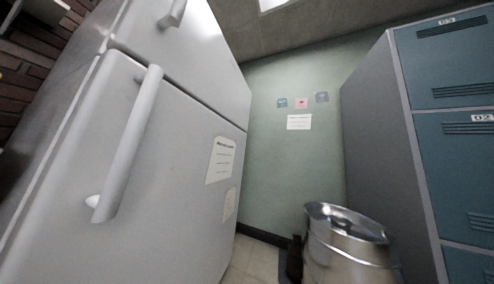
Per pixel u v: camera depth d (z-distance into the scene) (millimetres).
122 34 187
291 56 1169
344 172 777
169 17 213
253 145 1079
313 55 1080
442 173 340
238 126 670
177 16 216
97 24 288
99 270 173
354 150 681
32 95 446
